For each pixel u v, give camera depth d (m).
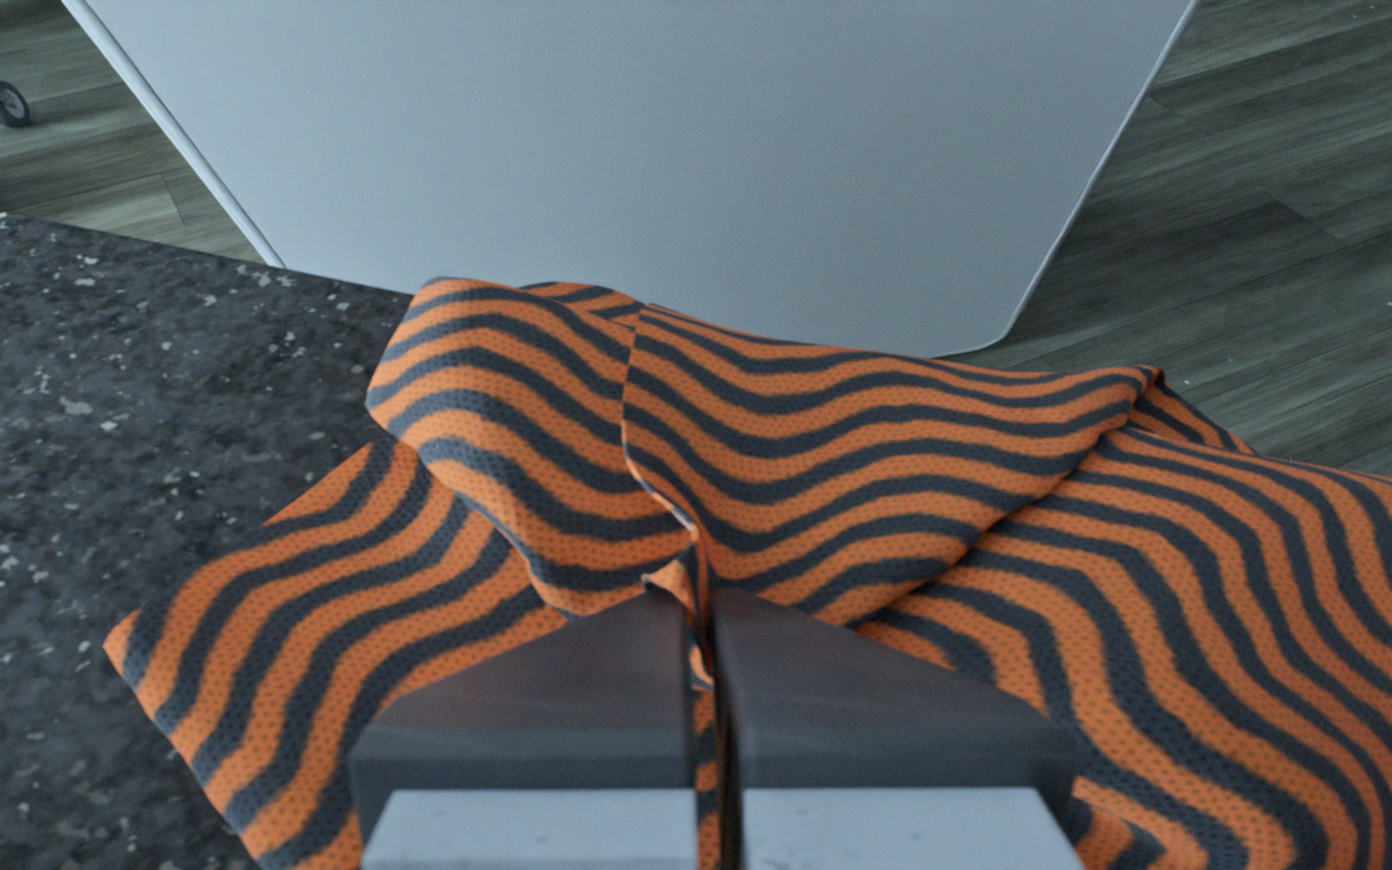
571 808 0.069
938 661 0.128
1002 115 0.847
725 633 0.106
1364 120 1.616
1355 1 1.839
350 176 0.758
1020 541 0.143
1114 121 0.887
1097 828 0.127
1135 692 0.118
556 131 0.757
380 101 0.694
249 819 0.119
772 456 0.153
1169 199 1.499
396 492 0.162
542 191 0.820
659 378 0.155
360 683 0.136
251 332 0.186
